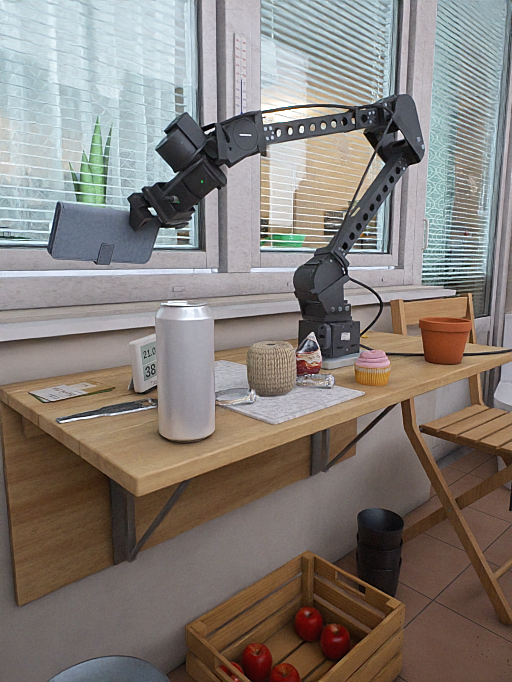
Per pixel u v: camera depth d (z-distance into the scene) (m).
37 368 0.846
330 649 1.142
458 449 2.466
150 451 0.525
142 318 0.918
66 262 1.008
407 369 0.923
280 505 1.335
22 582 0.853
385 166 1.049
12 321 0.809
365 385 0.805
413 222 1.869
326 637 1.155
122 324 0.891
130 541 0.941
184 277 1.185
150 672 0.865
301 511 1.402
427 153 1.919
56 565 0.892
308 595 1.271
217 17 1.197
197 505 1.106
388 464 1.706
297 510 1.389
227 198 1.247
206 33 1.169
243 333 1.165
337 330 0.954
